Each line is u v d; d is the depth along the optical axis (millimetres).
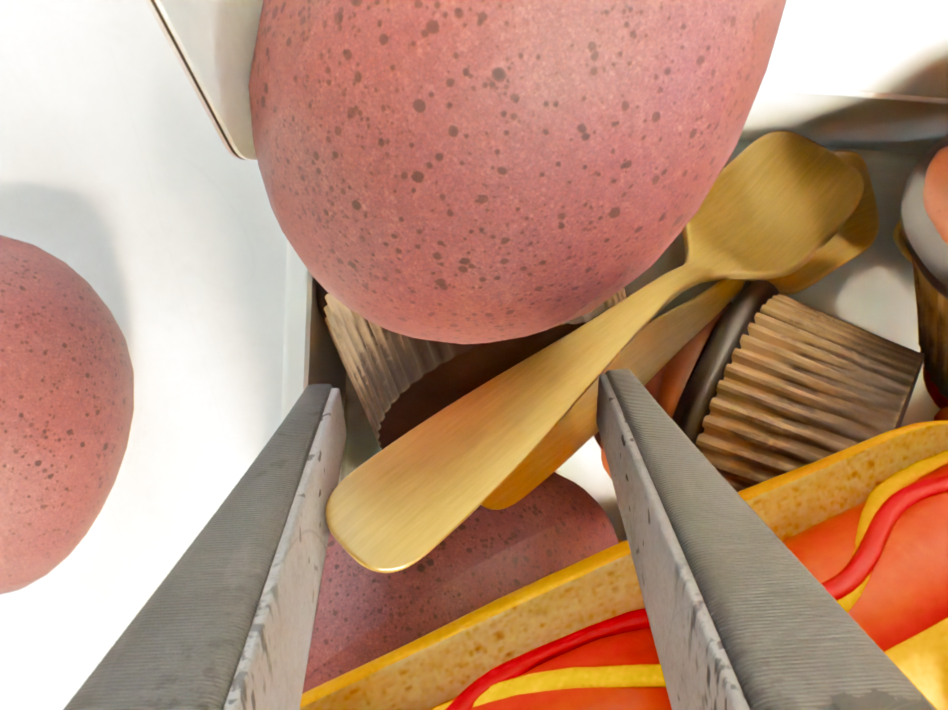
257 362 188
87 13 176
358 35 67
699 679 63
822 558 91
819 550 93
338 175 73
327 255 83
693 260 140
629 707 80
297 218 82
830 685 55
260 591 68
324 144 73
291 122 75
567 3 62
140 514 193
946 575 88
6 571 145
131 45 177
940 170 122
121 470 192
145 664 59
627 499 90
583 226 74
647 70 65
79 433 147
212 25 76
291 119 75
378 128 69
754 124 164
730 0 66
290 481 83
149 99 179
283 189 82
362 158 71
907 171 181
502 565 117
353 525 88
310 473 86
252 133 92
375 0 65
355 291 87
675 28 64
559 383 108
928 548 90
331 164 73
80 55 177
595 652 87
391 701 93
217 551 72
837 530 96
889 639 84
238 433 190
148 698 56
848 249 179
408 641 108
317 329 148
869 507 97
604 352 114
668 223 80
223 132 85
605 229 75
